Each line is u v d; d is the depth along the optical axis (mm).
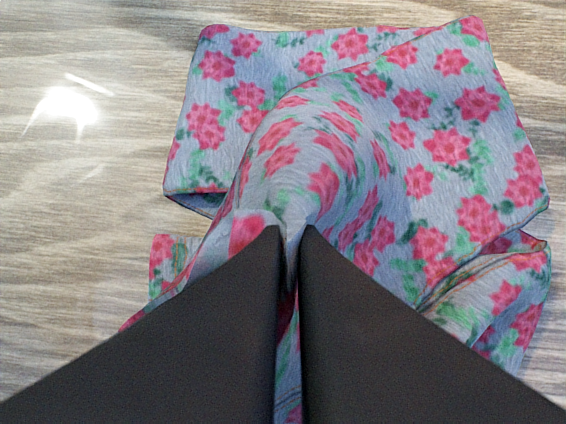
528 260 189
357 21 253
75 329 237
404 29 247
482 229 201
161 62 258
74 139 254
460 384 53
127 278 239
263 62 243
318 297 74
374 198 180
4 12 271
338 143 150
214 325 64
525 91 240
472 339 176
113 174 249
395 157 207
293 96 193
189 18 261
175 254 222
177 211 243
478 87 222
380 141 197
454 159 216
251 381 53
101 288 239
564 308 221
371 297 74
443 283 198
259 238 98
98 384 51
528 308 197
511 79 241
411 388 52
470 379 54
